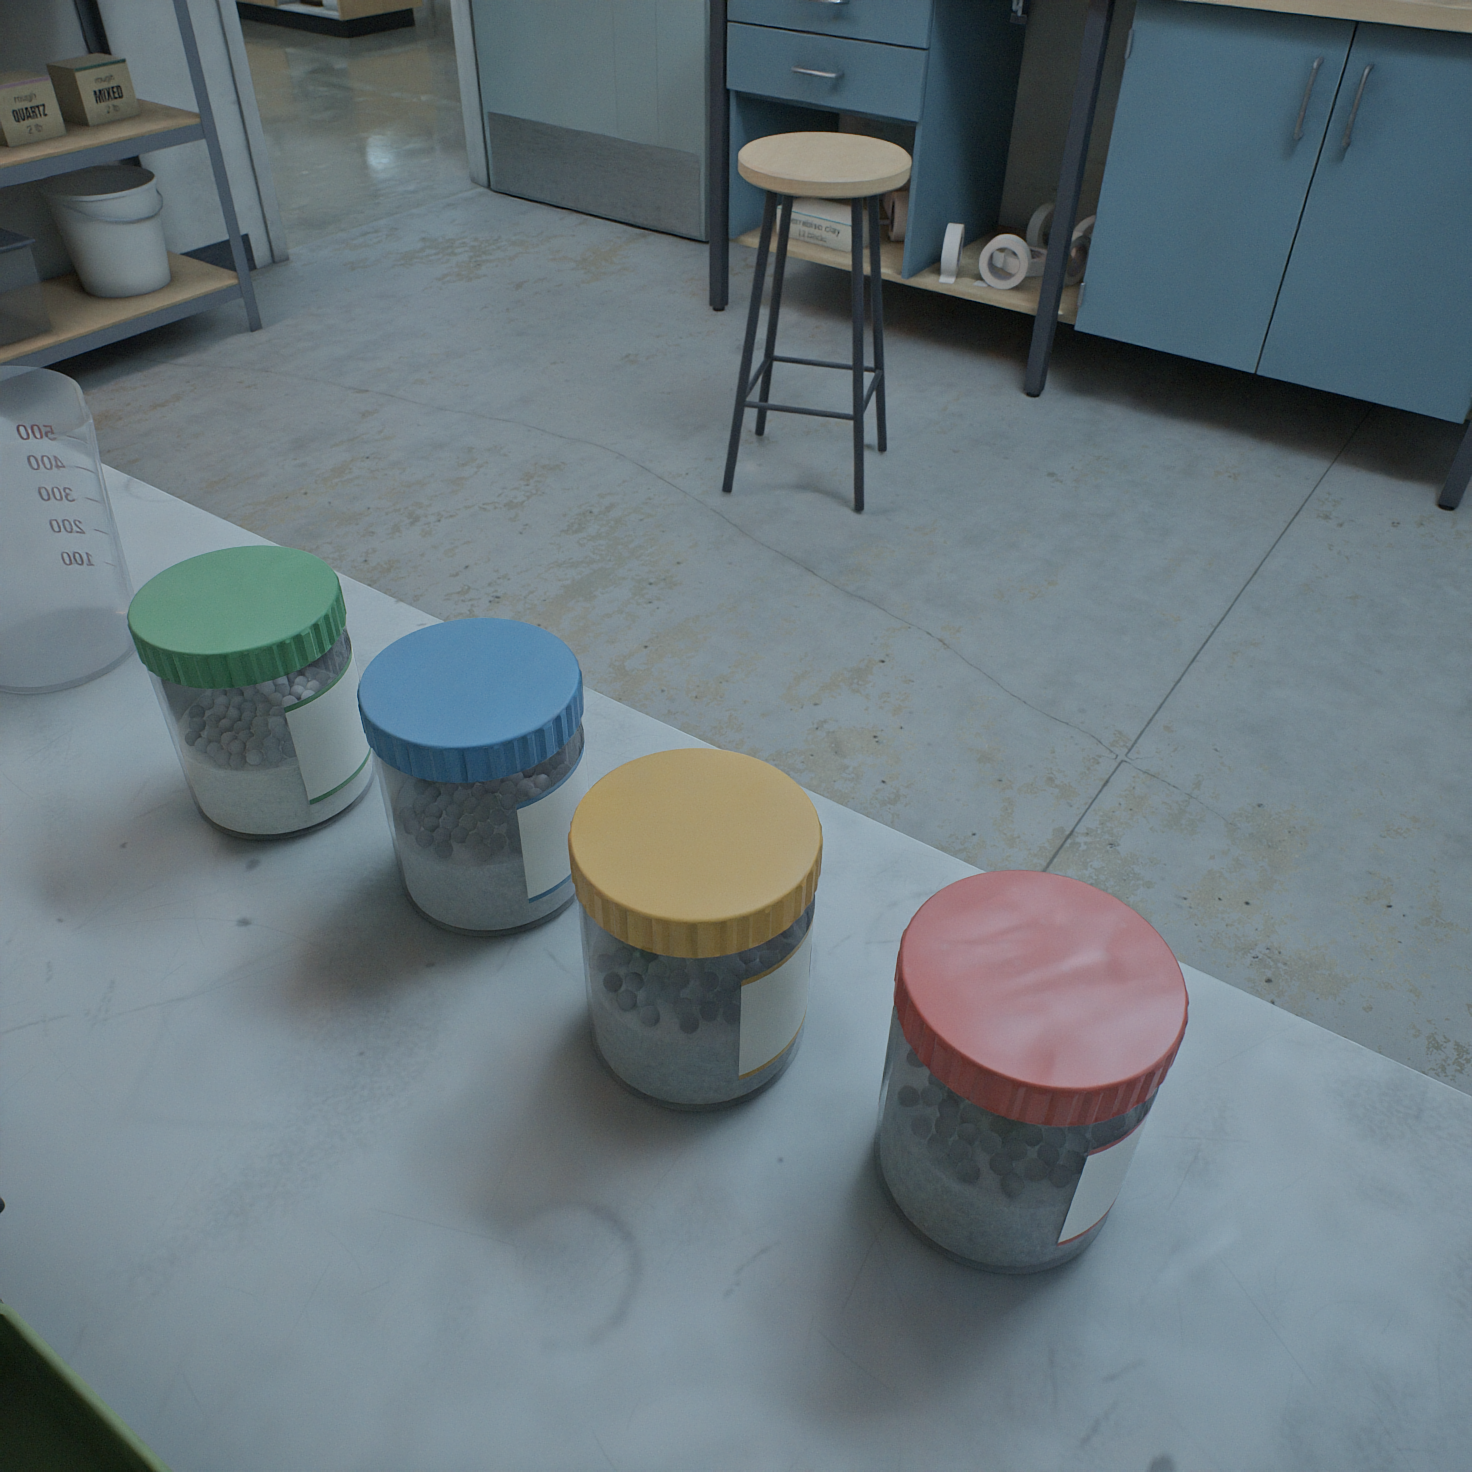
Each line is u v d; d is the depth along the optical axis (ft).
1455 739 6.579
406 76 18.490
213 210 11.362
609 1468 1.070
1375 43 7.401
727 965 1.334
